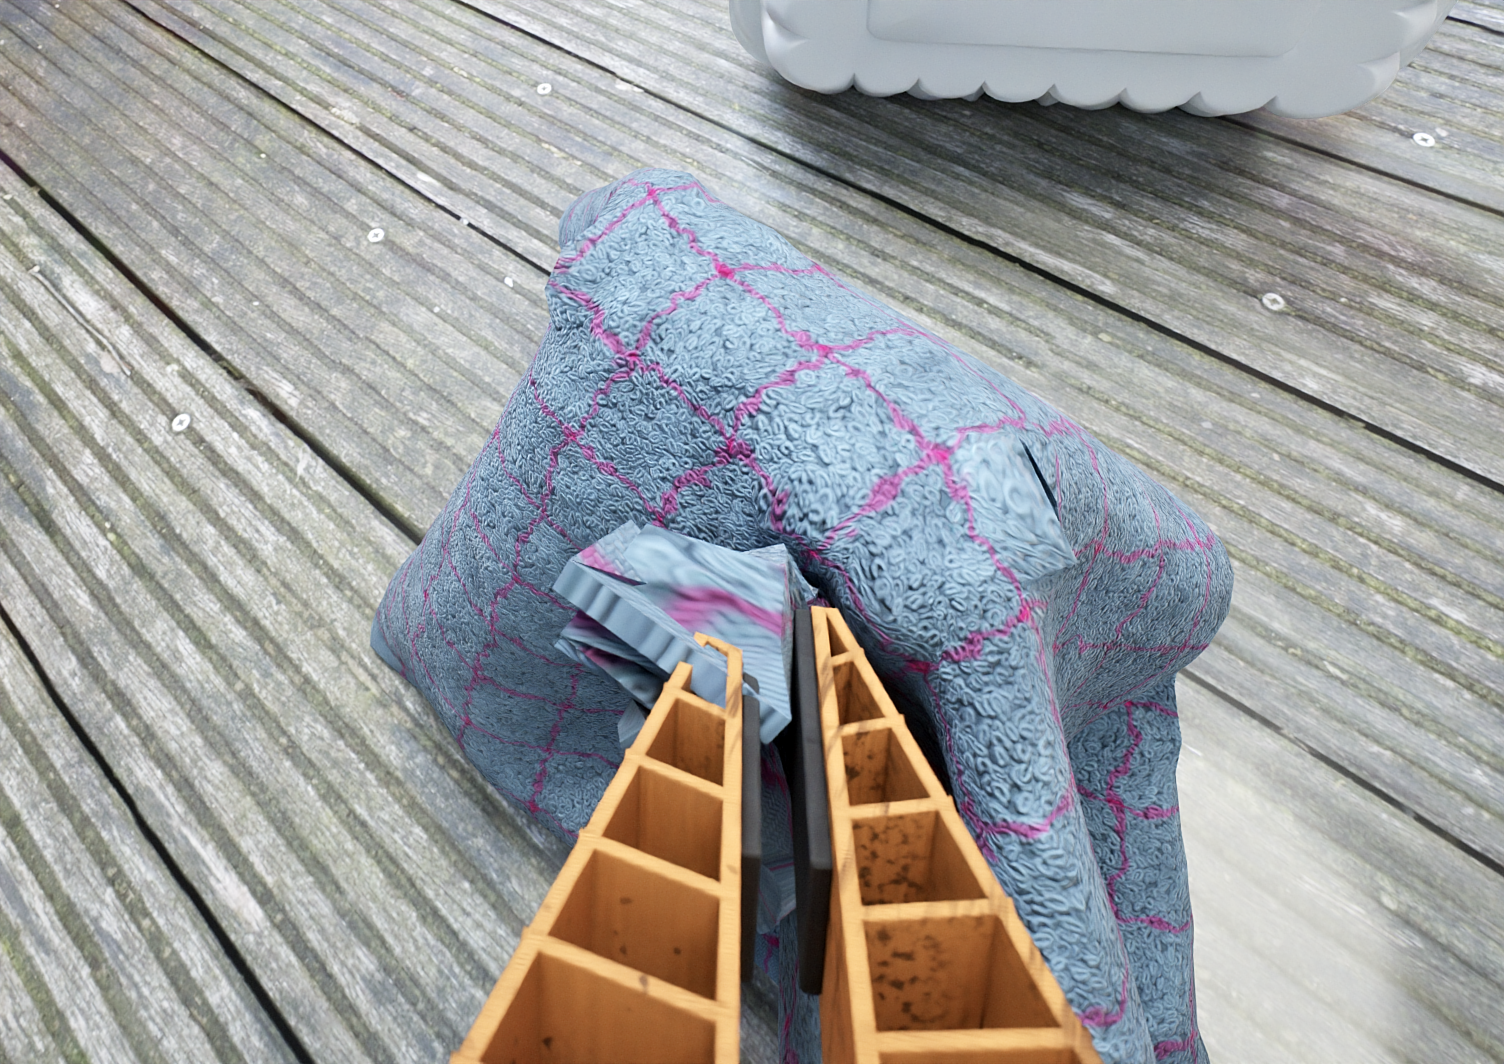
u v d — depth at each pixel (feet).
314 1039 0.723
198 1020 0.740
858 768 0.314
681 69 1.372
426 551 0.726
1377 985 0.661
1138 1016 0.368
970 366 0.482
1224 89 0.919
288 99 1.453
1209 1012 0.664
